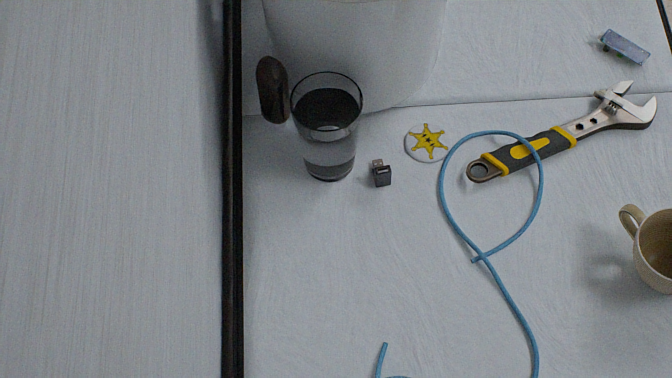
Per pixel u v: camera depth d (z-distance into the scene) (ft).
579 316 3.451
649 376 3.335
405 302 3.483
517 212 3.671
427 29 3.554
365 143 3.836
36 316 1.323
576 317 3.449
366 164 3.785
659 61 4.039
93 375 1.617
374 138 3.848
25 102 1.330
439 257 3.575
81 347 1.550
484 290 3.505
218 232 3.610
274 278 3.534
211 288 3.297
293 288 3.513
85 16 1.708
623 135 3.849
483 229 3.634
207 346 3.104
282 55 3.710
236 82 4.028
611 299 3.485
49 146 1.435
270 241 3.613
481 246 3.597
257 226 3.646
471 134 3.833
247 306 3.478
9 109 1.259
